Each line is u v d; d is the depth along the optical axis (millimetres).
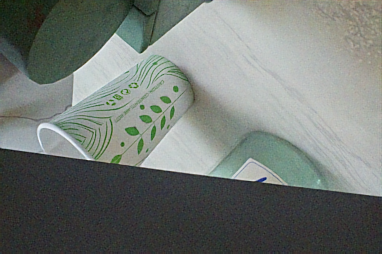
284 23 396
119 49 559
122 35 385
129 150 476
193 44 478
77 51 336
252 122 491
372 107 389
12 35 295
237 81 470
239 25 427
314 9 370
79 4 301
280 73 430
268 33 412
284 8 387
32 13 286
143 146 487
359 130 411
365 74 375
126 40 386
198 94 518
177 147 603
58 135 514
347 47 371
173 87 505
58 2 283
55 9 285
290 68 420
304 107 436
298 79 421
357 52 368
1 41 305
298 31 392
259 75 447
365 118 400
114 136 468
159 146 628
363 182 443
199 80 504
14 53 303
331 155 449
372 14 341
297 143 468
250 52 438
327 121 428
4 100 916
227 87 484
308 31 385
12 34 295
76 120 468
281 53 416
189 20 462
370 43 356
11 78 935
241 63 453
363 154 424
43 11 284
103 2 320
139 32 370
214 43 459
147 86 496
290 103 444
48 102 927
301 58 406
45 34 294
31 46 292
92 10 316
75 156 526
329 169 461
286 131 468
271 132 482
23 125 904
